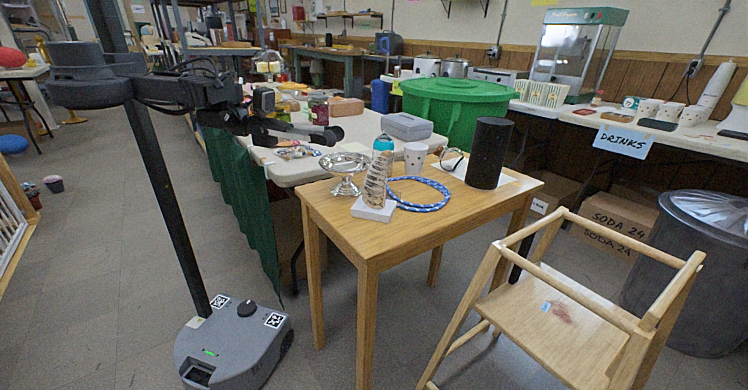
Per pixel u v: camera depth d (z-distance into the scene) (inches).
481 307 31.14
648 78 78.96
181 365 38.66
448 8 123.02
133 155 115.68
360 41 176.98
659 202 48.92
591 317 30.47
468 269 65.12
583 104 81.05
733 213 42.62
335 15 176.47
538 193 82.09
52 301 54.16
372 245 25.61
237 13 326.80
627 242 29.05
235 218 79.66
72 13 300.98
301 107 67.12
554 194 94.56
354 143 46.46
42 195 86.96
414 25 140.12
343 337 49.66
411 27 141.94
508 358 47.33
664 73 76.29
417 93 66.31
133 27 330.03
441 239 31.11
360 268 26.39
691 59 70.74
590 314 30.80
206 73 152.55
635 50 79.73
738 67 66.53
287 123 28.07
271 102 27.50
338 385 42.89
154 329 49.84
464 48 121.47
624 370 20.54
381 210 29.01
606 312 21.21
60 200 84.85
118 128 144.91
